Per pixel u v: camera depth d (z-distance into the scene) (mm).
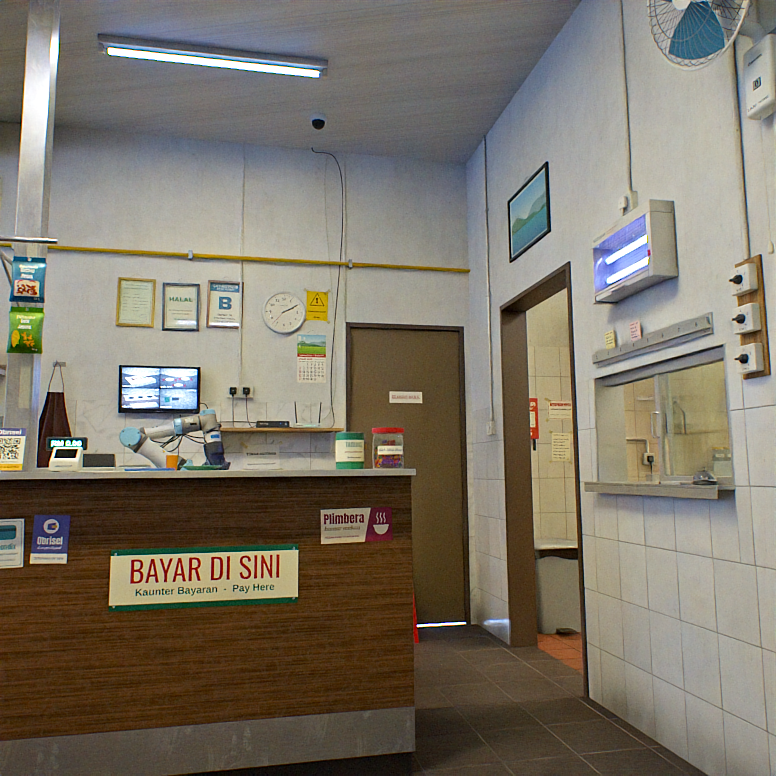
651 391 5190
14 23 3464
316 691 2309
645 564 2728
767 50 2038
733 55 2258
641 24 2816
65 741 2132
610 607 2983
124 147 4571
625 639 2862
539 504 4889
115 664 2189
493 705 3062
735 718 2216
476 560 4722
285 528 2352
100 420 4332
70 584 2189
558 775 2354
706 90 2406
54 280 4375
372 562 2401
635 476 5076
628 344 2819
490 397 4444
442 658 3837
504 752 2550
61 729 2134
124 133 4582
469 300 4961
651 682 2675
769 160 2108
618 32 2957
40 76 2899
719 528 2305
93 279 4427
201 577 2272
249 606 2297
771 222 2096
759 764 2110
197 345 4516
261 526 2336
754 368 2096
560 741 2649
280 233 4726
